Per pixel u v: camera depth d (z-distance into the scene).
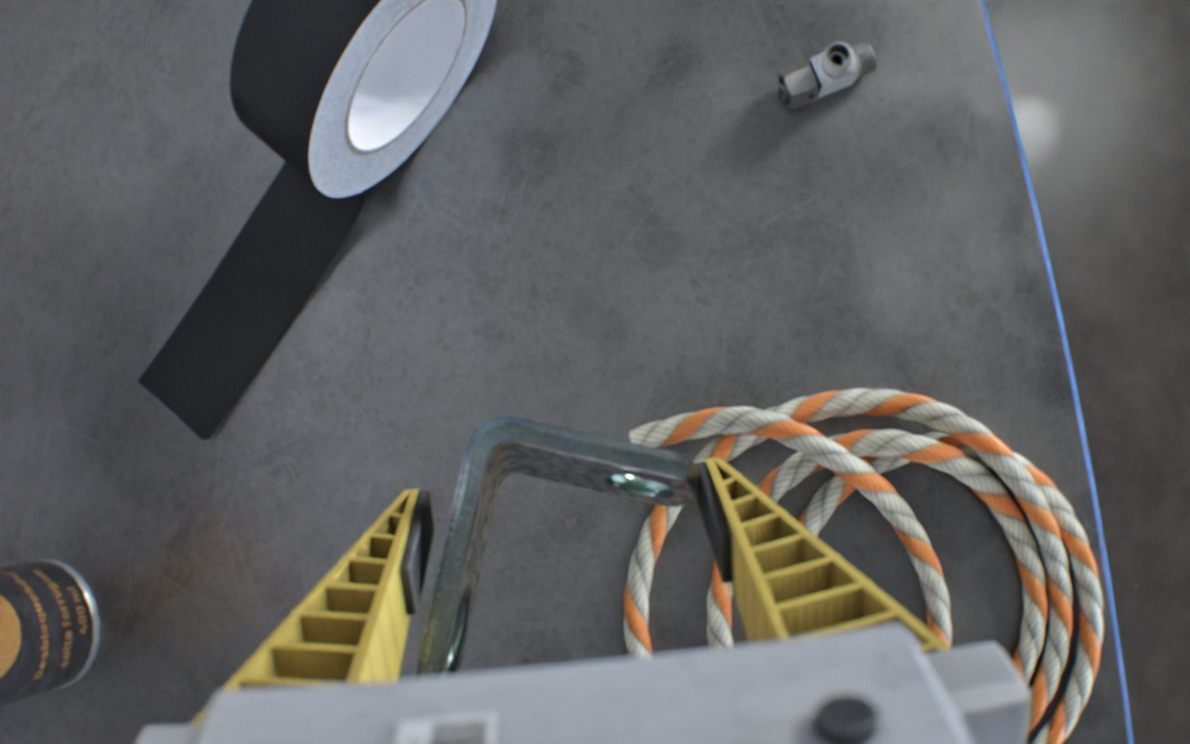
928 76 0.493
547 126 0.509
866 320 0.487
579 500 0.492
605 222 0.502
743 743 0.089
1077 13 1.365
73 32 0.540
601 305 0.499
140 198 0.527
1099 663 0.462
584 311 0.499
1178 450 1.303
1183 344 1.314
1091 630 0.453
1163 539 1.295
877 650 0.100
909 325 0.484
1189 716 1.271
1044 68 1.363
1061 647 0.454
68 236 0.530
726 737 0.090
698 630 0.482
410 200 0.512
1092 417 1.319
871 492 0.461
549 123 0.509
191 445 0.513
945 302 0.484
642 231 0.500
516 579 0.492
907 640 0.101
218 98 0.527
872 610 0.147
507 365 0.501
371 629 0.151
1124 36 1.356
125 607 0.509
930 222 0.487
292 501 0.505
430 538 0.202
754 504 0.186
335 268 0.513
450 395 0.502
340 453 0.505
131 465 0.515
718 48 0.504
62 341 0.525
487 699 0.099
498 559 0.493
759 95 0.500
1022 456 0.474
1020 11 1.373
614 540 0.489
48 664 0.465
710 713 0.094
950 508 0.475
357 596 0.165
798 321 0.490
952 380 0.480
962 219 0.486
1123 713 0.459
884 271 0.488
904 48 0.495
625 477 0.207
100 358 0.522
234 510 0.508
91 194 0.530
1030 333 0.478
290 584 0.502
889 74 0.495
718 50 0.504
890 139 0.492
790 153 0.496
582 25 0.512
